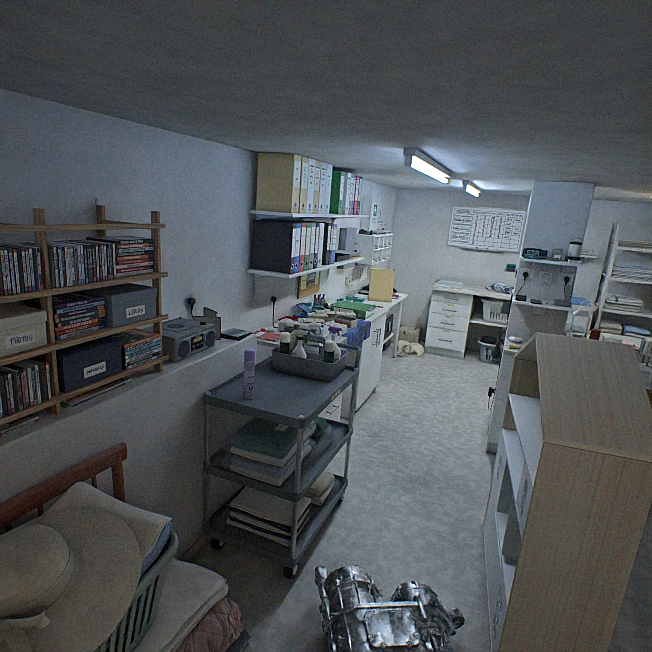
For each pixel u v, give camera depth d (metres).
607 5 0.611
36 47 0.999
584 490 1.552
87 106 1.690
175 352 2.025
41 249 1.368
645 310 5.315
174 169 2.264
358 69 0.980
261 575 2.248
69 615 1.025
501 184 4.042
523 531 1.669
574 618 1.666
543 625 1.707
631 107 1.120
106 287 1.741
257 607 2.070
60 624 1.006
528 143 1.764
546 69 0.888
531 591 1.689
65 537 1.209
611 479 1.519
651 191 3.566
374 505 2.842
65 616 1.021
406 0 0.641
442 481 3.152
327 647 1.908
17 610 0.982
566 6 0.623
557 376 1.742
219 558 2.334
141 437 1.833
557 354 1.829
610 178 2.827
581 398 1.657
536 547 1.645
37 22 0.843
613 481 1.519
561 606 1.670
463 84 1.033
